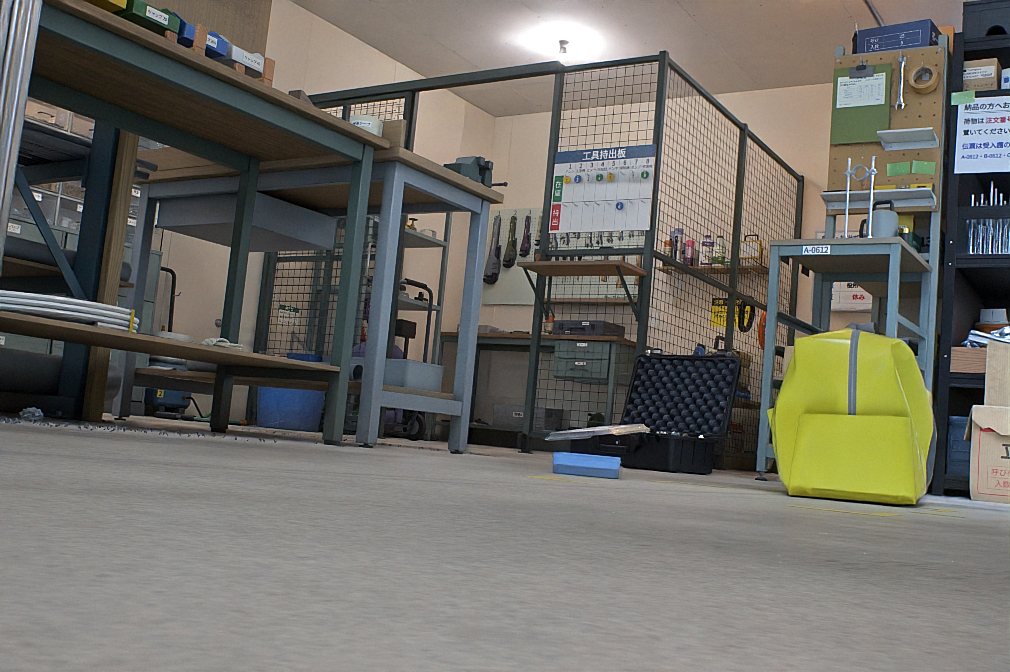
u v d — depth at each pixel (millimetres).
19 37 987
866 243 3430
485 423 8300
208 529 505
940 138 3934
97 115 2643
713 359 3854
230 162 3030
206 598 317
